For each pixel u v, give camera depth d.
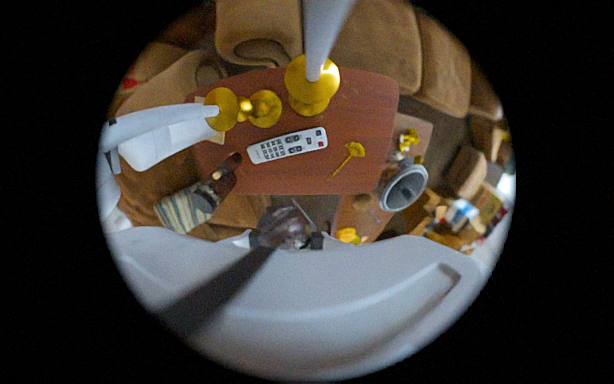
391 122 0.236
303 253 0.053
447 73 0.207
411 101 0.657
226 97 0.088
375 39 0.220
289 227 0.078
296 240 0.079
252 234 0.086
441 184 1.137
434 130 0.758
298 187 0.348
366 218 0.838
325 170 0.316
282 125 0.251
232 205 0.686
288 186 0.346
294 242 0.078
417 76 0.271
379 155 0.288
